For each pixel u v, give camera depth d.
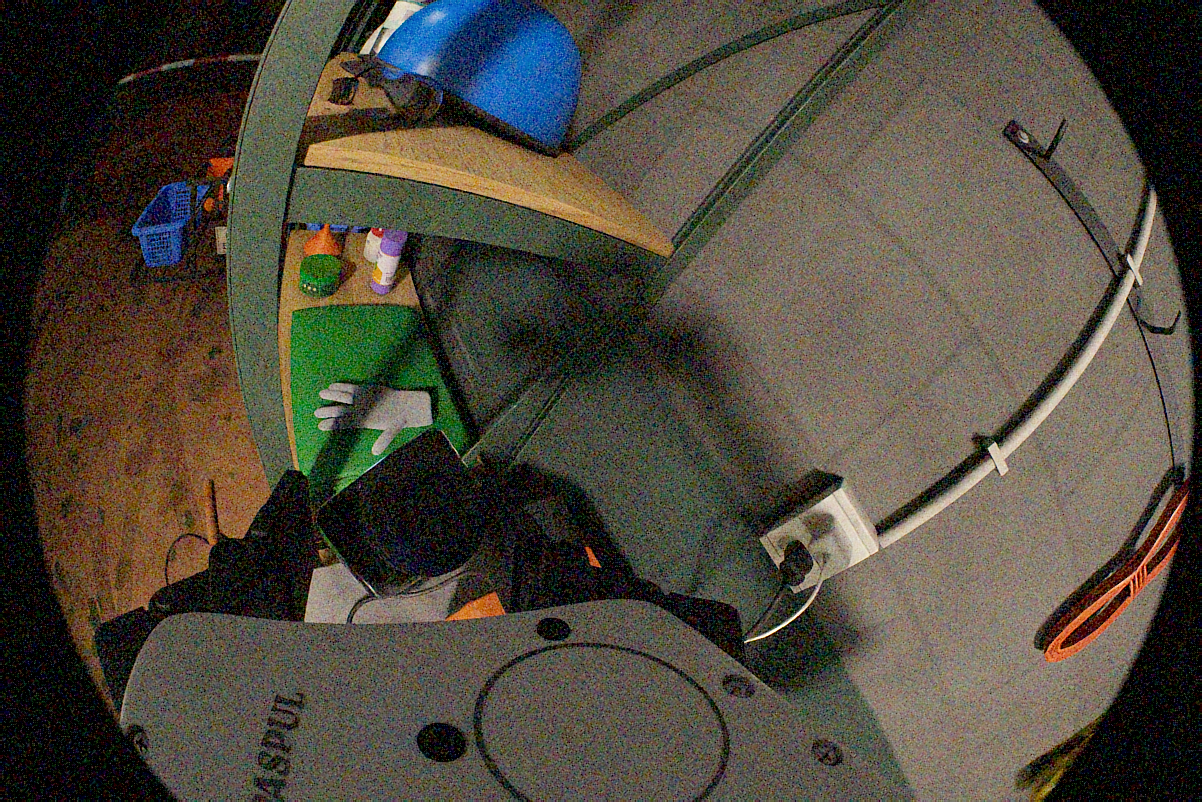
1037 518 0.151
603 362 0.457
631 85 0.397
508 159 0.244
